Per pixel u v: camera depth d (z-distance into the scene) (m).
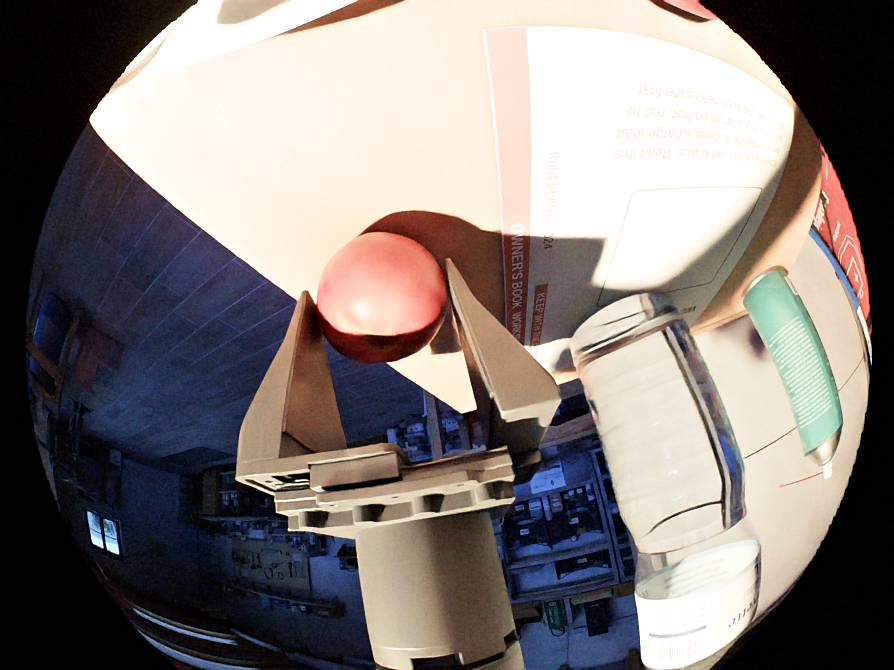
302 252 0.156
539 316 0.236
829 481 0.260
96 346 1.279
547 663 2.213
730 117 0.098
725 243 0.184
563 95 0.101
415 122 0.110
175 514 4.569
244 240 0.141
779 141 0.099
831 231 0.363
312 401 0.129
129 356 1.624
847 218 0.230
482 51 0.088
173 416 2.551
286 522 4.014
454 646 0.077
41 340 0.739
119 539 3.058
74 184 0.544
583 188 0.142
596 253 0.184
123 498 3.581
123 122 0.064
